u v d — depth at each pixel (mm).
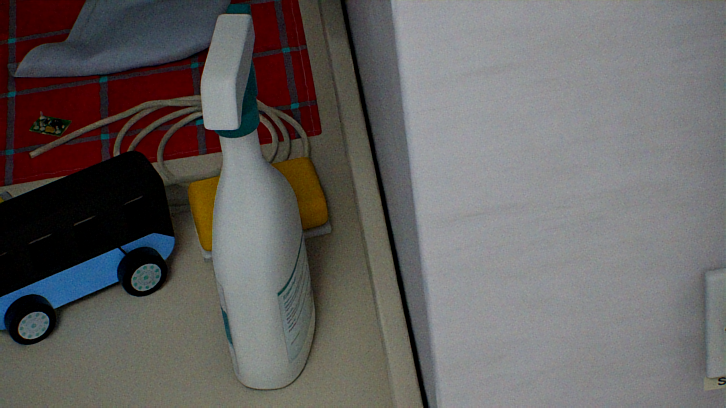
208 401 1543
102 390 1565
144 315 1623
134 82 1856
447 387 1311
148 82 1853
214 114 1400
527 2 1135
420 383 1517
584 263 1259
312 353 1570
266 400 1537
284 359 1525
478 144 1193
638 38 1159
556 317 1284
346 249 1655
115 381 1571
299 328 1531
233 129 1403
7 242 1567
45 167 1777
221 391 1550
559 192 1222
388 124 1376
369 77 1561
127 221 1631
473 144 1192
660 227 1248
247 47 1426
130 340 1603
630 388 1330
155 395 1555
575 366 1313
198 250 1674
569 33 1151
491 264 1251
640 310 1289
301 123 1784
